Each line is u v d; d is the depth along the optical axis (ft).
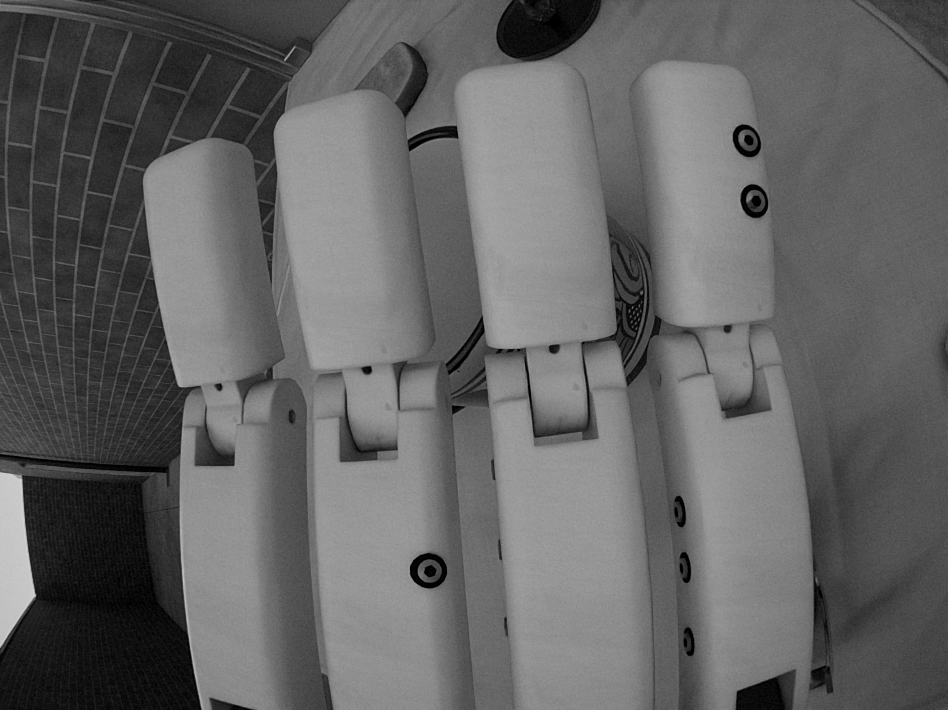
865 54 0.340
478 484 0.737
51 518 15.186
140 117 1.910
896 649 0.266
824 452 0.398
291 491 0.173
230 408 0.171
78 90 1.505
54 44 1.138
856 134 0.373
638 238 0.591
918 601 0.267
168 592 14.903
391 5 1.192
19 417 6.334
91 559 16.198
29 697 3.903
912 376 0.329
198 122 2.129
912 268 0.332
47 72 1.264
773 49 0.443
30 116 1.442
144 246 3.053
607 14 0.641
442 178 0.517
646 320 0.519
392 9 1.180
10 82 1.134
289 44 1.605
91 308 3.638
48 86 1.350
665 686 0.469
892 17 0.283
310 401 1.144
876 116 0.348
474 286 0.681
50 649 7.291
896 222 0.345
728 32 0.490
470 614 0.714
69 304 3.427
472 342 0.358
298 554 0.167
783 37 0.429
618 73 0.624
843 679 0.305
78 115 1.660
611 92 0.632
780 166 0.453
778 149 0.453
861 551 0.342
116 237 2.820
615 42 0.629
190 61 1.708
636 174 0.598
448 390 0.185
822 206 0.415
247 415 0.169
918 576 0.277
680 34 0.546
